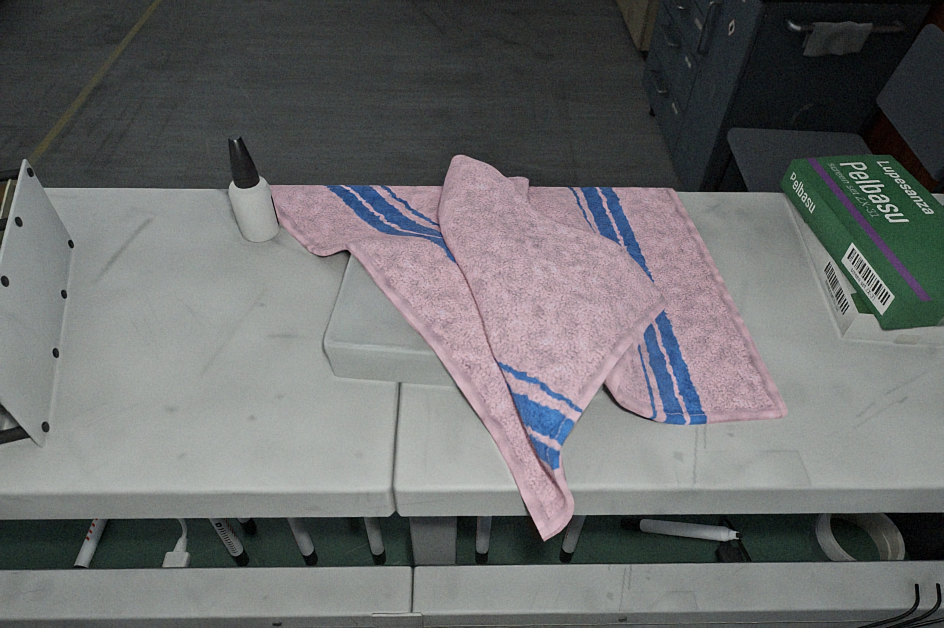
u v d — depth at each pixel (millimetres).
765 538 786
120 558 753
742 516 805
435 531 547
